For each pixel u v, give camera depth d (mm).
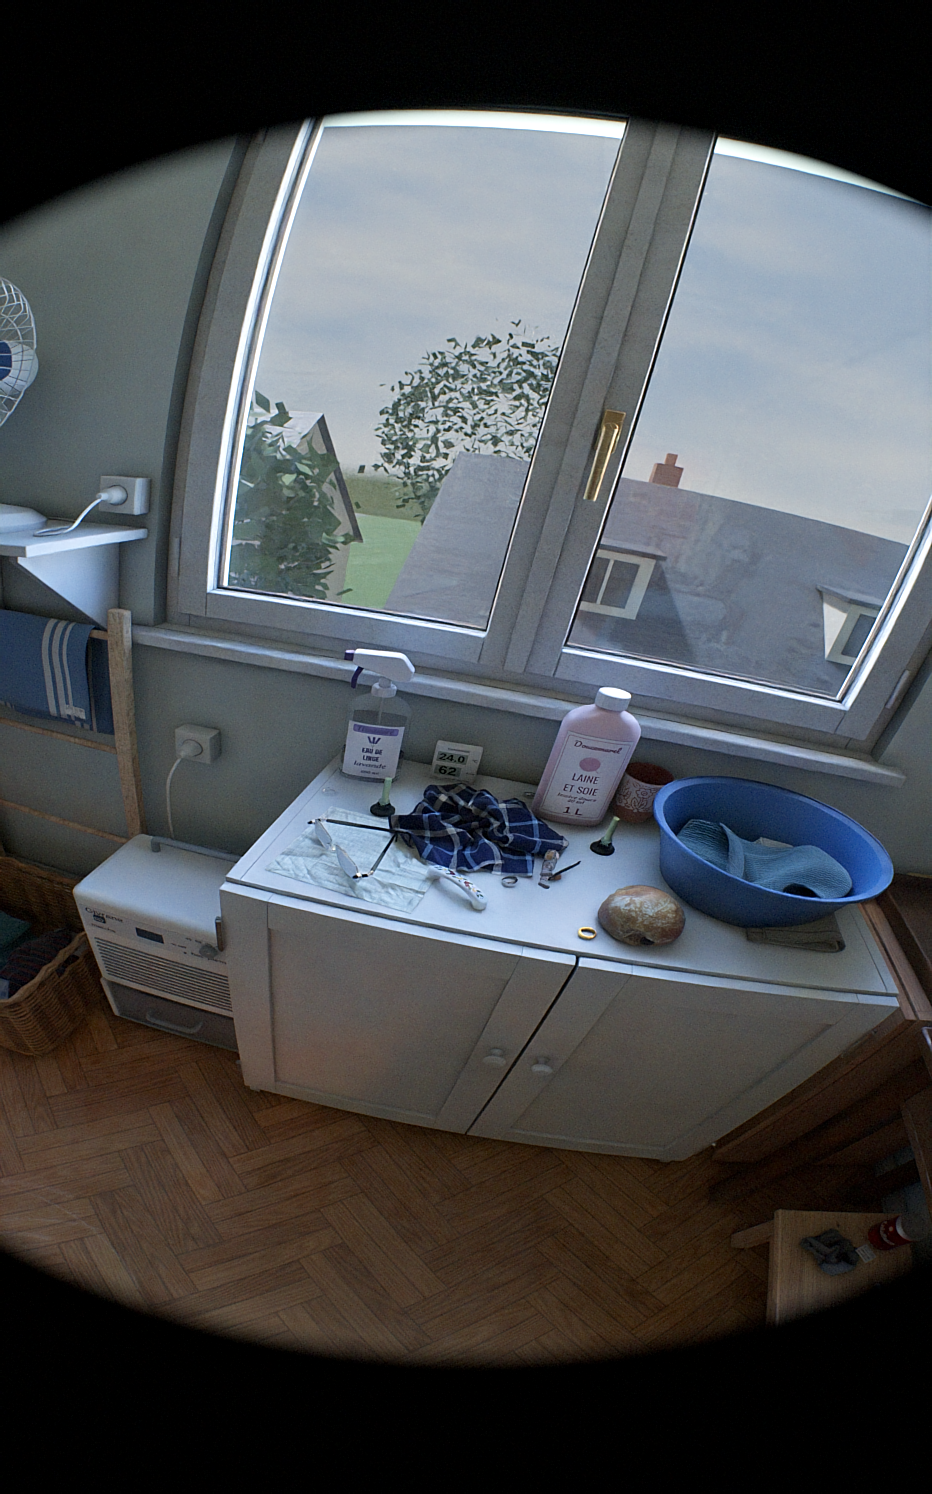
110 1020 1157
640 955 704
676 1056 779
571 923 745
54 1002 1032
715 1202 937
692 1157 1046
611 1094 860
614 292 664
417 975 749
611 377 732
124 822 1303
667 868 832
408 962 737
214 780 1193
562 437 794
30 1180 756
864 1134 717
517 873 821
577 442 786
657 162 540
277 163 594
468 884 752
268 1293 666
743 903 733
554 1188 957
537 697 982
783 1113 901
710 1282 756
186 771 1192
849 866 846
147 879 1004
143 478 870
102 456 876
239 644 1005
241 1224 788
